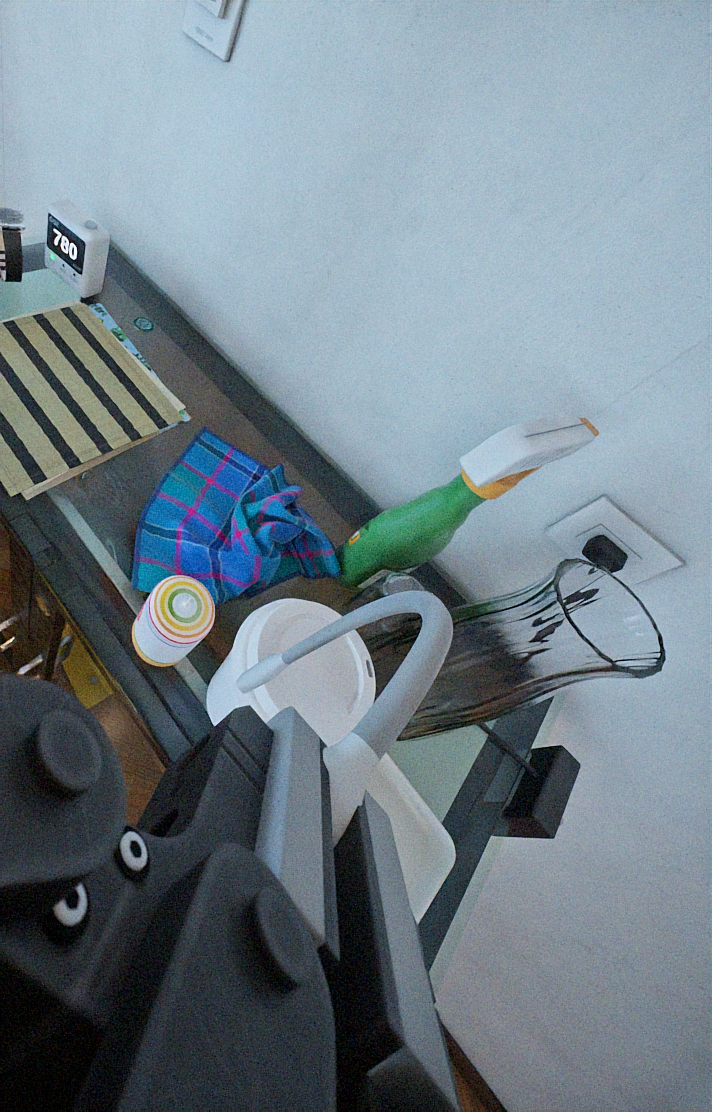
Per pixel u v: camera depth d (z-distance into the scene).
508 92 0.338
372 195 0.431
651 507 0.374
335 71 0.413
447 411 0.461
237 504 0.473
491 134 0.354
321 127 0.440
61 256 0.596
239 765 0.056
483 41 0.337
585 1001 0.646
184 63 0.517
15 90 0.755
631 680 0.437
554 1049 0.737
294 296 0.534
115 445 0.491
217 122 0.516
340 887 0.052
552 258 0.357
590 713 0.478
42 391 0.506
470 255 0.395
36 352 0.535
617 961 0.579
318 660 0.288
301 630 0.296
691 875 0.469
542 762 0.423
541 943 0.663
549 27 0.311
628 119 0.302
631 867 0.514
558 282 0.360
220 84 0.496
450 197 0.389
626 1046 0.624
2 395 0.488
